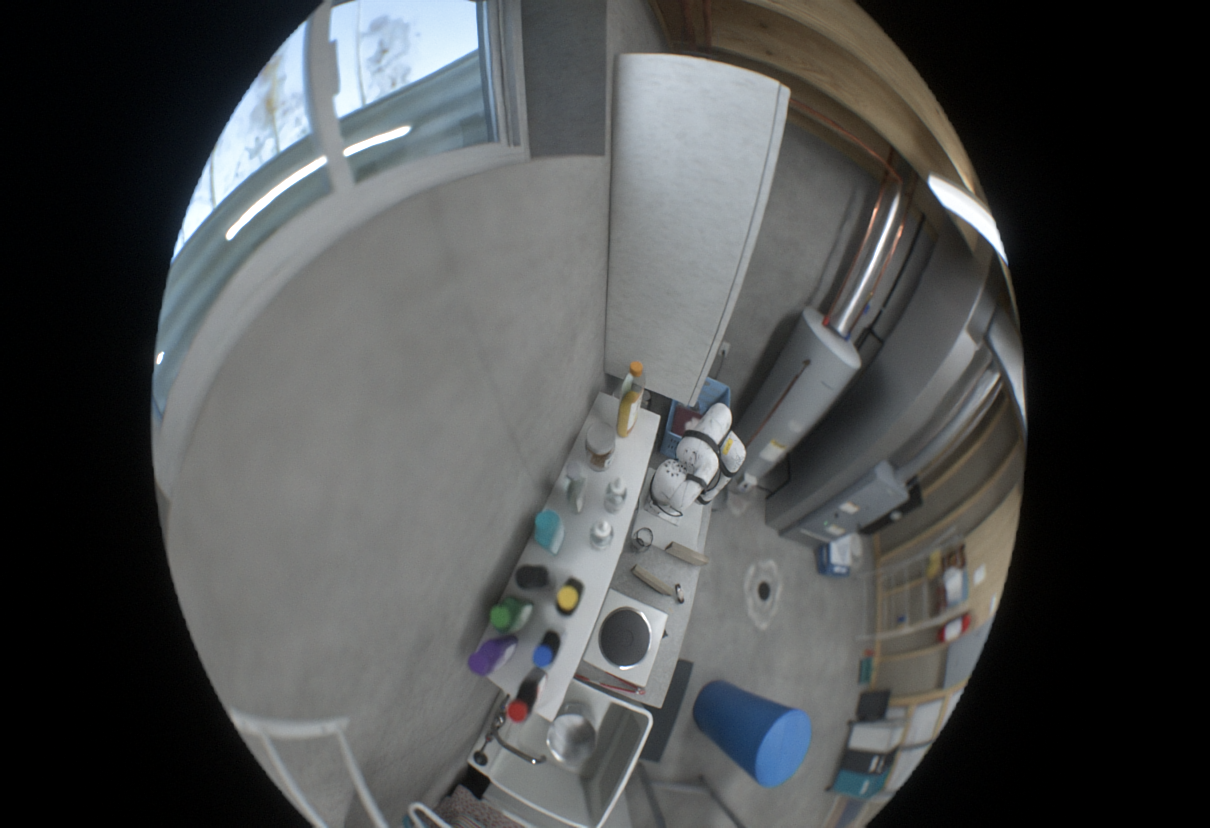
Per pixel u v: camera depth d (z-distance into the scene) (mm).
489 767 416
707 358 539
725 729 650
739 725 594
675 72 177
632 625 686
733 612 1384
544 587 372
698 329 500
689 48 296
